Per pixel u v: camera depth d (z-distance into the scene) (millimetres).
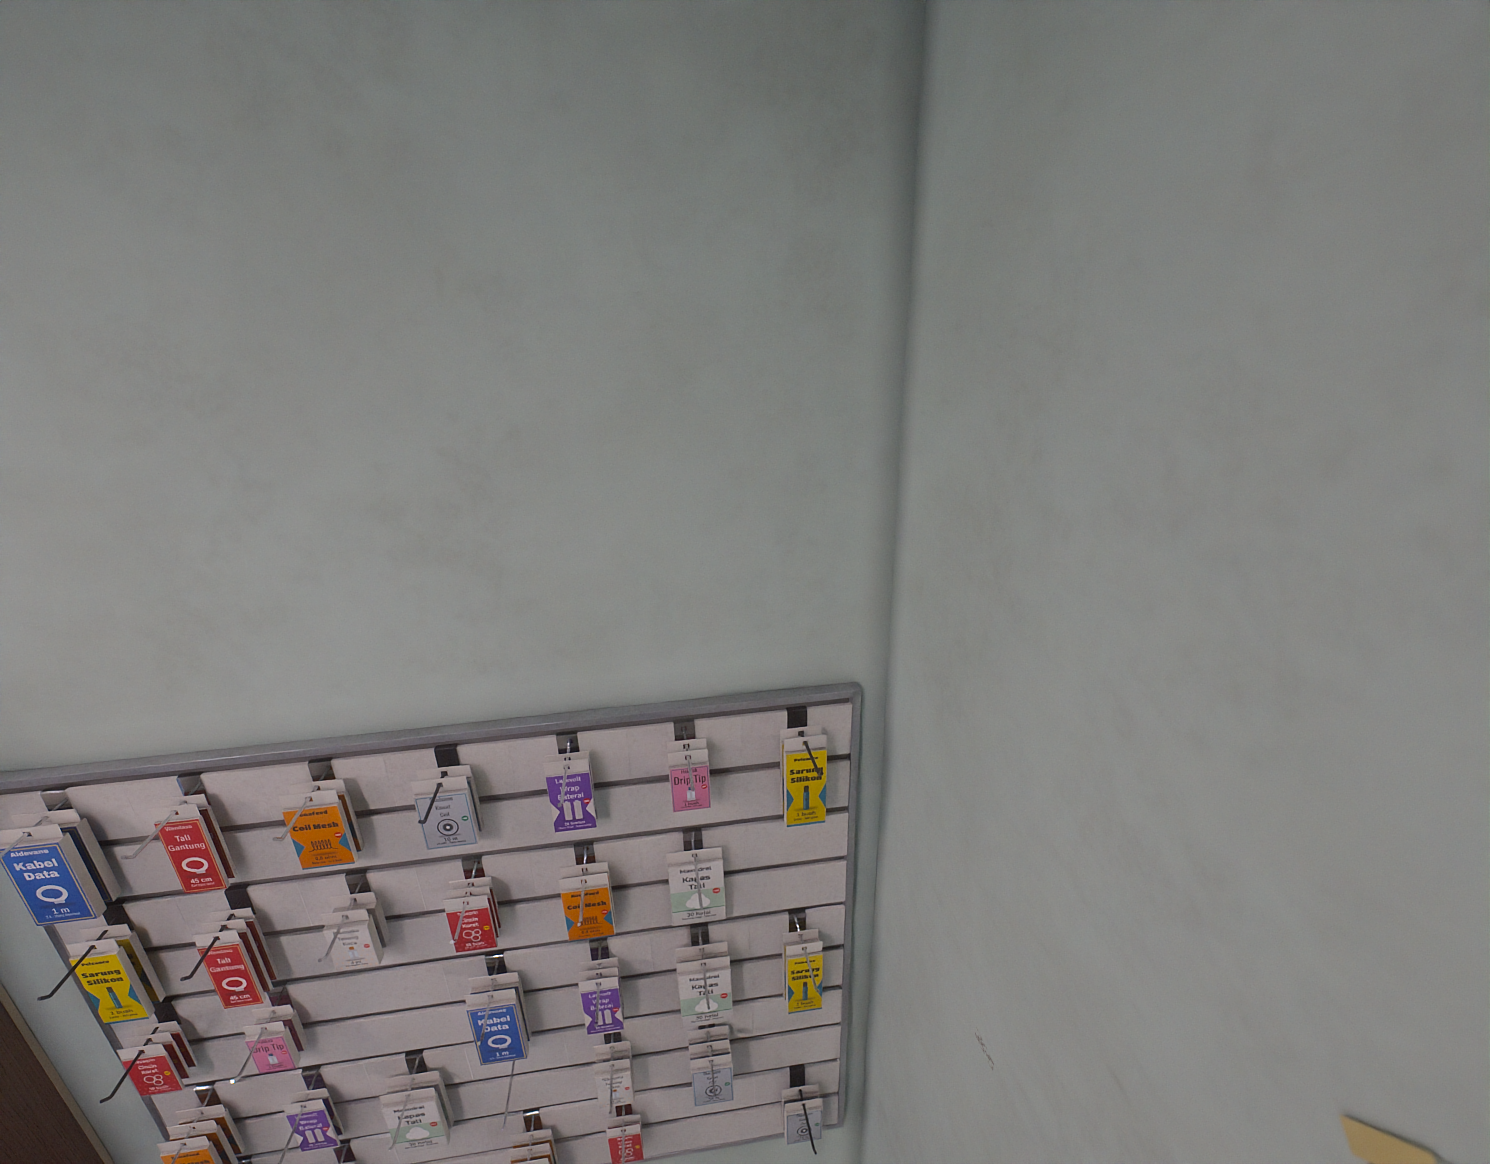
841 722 1035
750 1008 1244
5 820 917
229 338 760
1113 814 541
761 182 771
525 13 688
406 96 700
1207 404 418
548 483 866
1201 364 419
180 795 937
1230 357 399
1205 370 417
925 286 789
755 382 852
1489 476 283
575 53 705
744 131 750
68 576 832
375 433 817
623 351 819
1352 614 343
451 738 955
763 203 779
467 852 1035
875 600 989
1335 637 352
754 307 819
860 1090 1412
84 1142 1154
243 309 752
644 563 922
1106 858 554
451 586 899
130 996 982
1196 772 452
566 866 1069
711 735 1013
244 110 688
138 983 986
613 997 1100
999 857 735
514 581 908
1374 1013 350
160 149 691
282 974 1076
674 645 974
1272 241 367
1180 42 414
